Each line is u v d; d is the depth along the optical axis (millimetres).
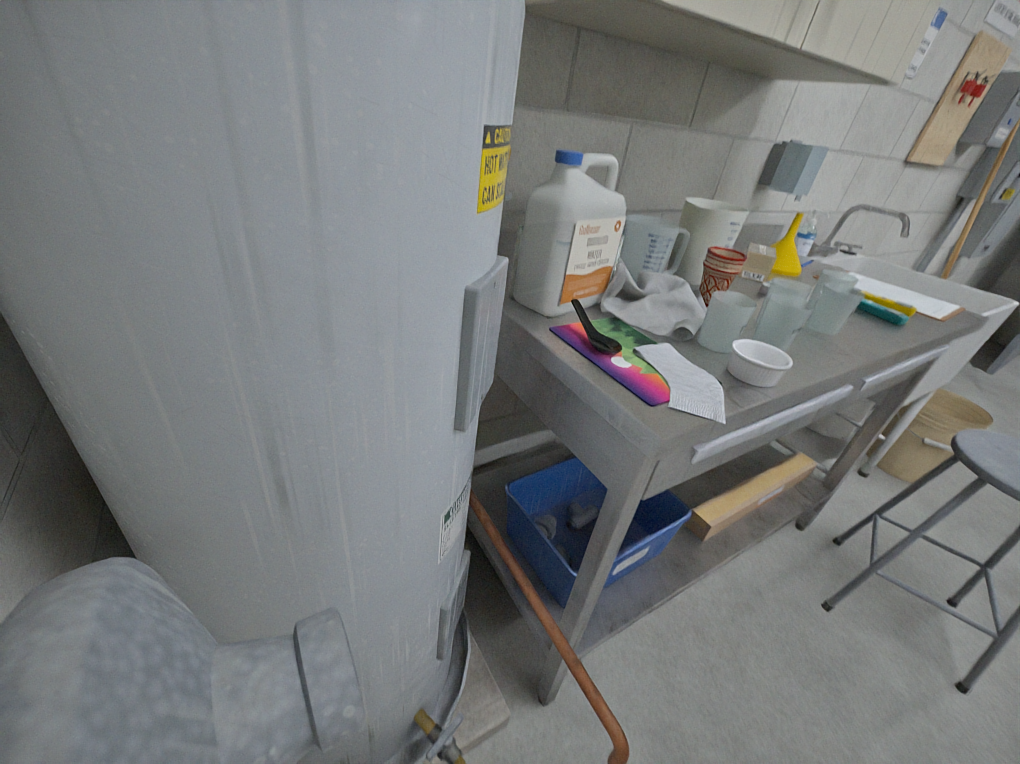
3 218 270
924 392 1520
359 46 255
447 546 644
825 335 900
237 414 348
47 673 119
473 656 1083
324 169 277
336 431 389
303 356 338
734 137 1224
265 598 484
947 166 2028
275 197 273
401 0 257
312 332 330
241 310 303
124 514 442
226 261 284
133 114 234
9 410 494
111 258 274
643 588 1120
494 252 473
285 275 301
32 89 226
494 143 379
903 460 1957
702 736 1052
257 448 370
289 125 257
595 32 872
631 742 1024
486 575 1336
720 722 1081
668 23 705
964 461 1112
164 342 307
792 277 1255
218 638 539
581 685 670
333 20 242
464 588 854
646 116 1038
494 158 389
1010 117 1853
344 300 329
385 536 503
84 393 344
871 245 2060
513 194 968
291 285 306
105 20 213
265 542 434
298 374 344
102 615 139
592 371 654
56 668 121
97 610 139
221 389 333
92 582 150
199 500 396
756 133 1261
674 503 1176
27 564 464
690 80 1048
